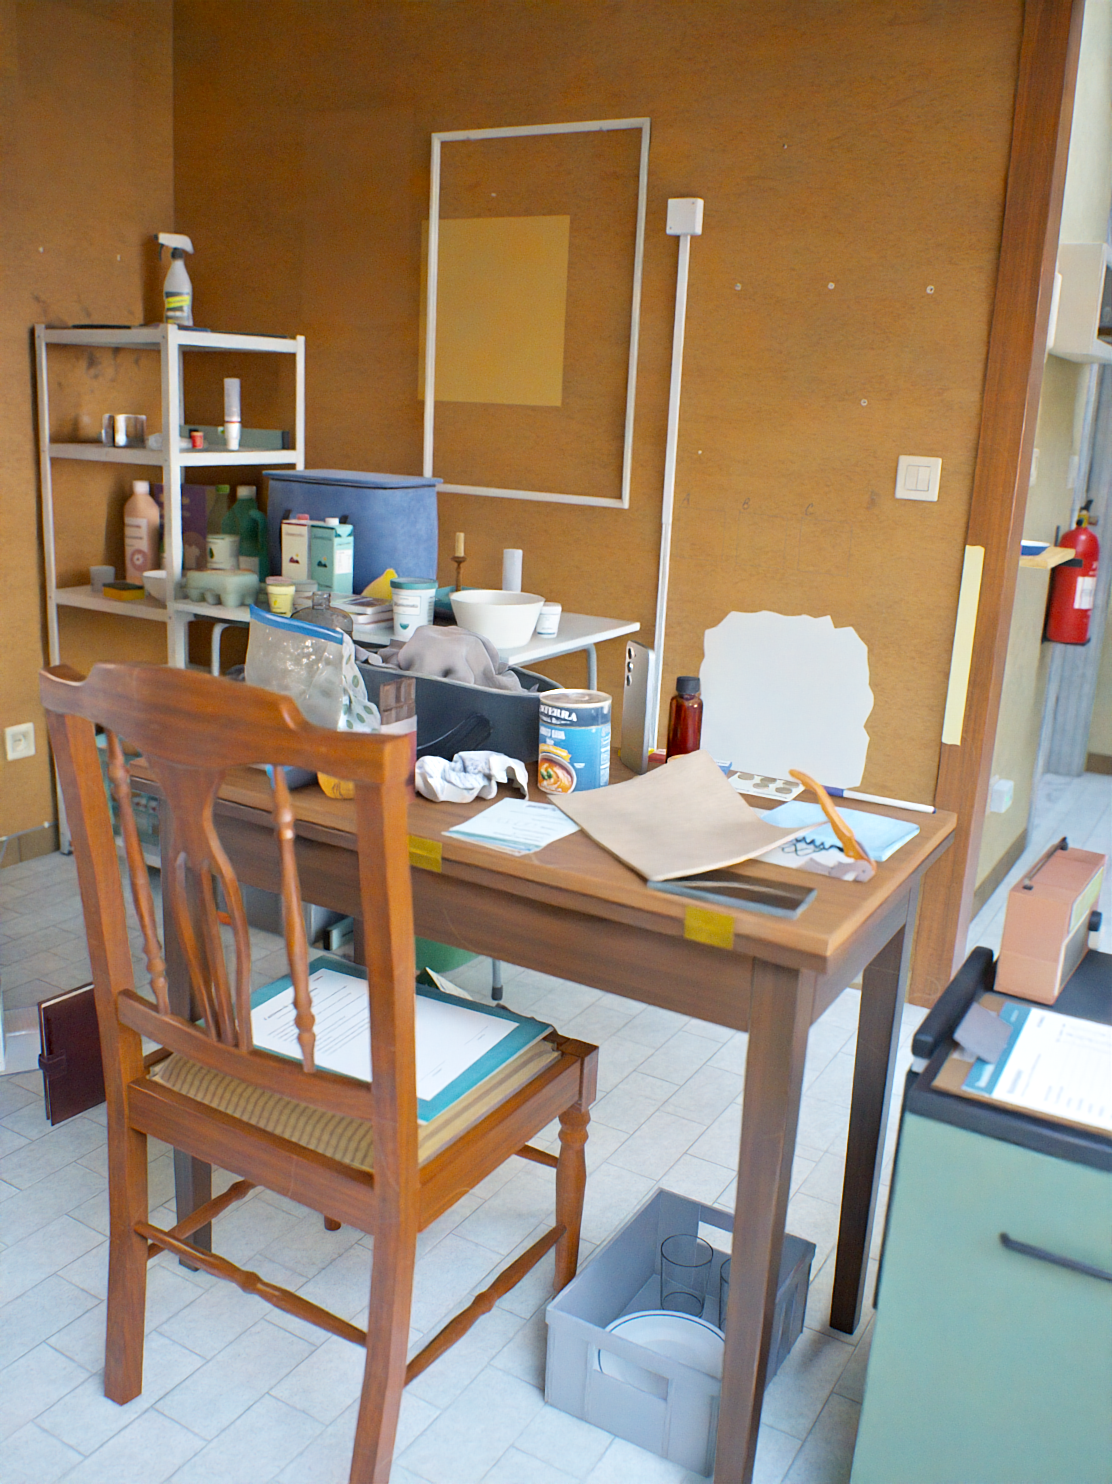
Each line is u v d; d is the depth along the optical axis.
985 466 2.448
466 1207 1.986
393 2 2.909
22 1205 1.926
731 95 2.561
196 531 3.337
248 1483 1.448
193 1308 1.730
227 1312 1.726
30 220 3.006
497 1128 1.432
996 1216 1.155
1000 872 3.451
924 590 2.568
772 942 1.209
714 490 2.753
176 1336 1.675
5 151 2.914
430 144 2.935
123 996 1.439
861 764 2.708
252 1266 1.823
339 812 1.459
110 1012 1.451
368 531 2.881
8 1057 2.337
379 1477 1.356
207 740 1.183
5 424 3.050
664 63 2.617
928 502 2.529
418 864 1.405
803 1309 1.712
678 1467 1.503
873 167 2.450
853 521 2.613
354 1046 1.517
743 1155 1.290
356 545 2.899
